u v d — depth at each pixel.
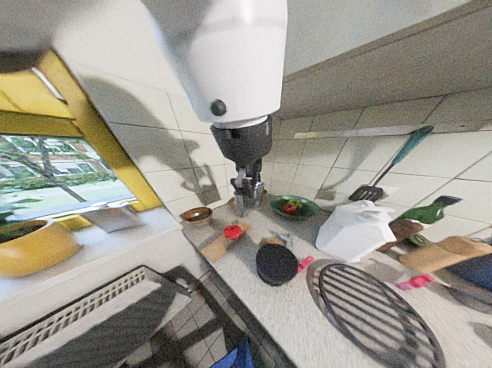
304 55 0.180
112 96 0.220
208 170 0.454
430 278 0.241
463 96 0.247
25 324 0.281
